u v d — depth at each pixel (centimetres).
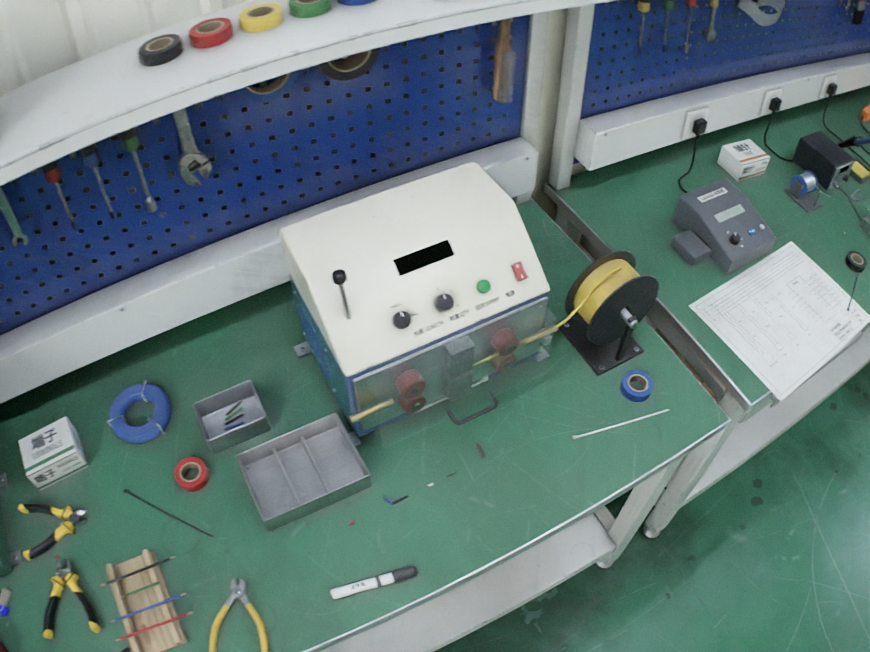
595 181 166.5
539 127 152.7
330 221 112.9
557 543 171.0
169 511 111.1
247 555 106.4
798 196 162.2
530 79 133.7
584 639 171.6
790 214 160.4
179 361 132.1
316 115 117.2
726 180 154.9
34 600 97.9
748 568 181.4
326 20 87.3
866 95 208.7
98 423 122.3
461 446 119.9
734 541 187.6
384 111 123.9
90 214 106.6
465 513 111.7
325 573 104.8
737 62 162.9
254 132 113.2
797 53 173.2
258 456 116.9
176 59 82.3
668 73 153.5
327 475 116.0
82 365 119.6
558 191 163.8
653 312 163.6
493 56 133.5
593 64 140.0
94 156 95.0
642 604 177.2
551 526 109.7
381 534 109.3
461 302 111.4
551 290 143.1
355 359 105.7
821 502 193.3
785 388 125.8
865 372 226.2
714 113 162.3
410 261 109.5
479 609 160.0
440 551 107.3
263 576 104.1
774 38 162.9
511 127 142.6
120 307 115.5
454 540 108.5
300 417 123.9
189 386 128.2
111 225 110.6
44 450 111.2
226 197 119.9
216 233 124.5
